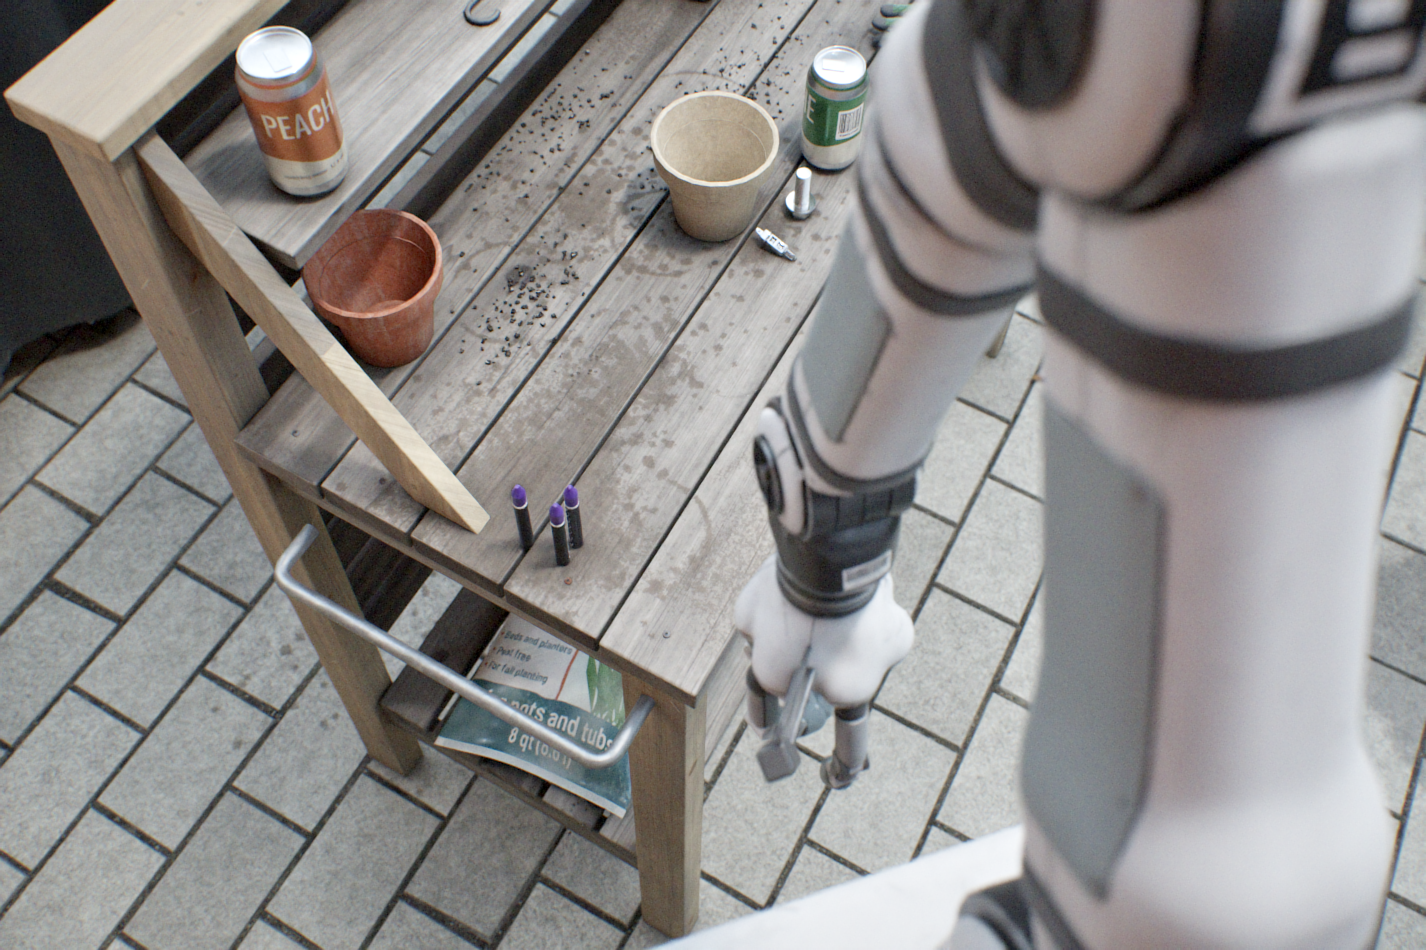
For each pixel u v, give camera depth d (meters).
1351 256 0.271
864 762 0.790
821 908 0.587
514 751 1.732
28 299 2.203
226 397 1.217
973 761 2.060
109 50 0.983
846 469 0.587
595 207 1.417
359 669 1.708
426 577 1.876
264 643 2.127
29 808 1.975
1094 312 0.301
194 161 1.091
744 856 1.971
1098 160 0.268
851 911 0.586
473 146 1.507
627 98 1.506
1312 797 0.339
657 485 1.236
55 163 2.029
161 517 2.241
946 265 0.415
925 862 0.601
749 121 1.368
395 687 1.803
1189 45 0.241
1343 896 0.344
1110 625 0.334
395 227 1.273
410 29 1.184
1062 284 0.313
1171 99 0.245
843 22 1.587
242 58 0.986
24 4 1.888
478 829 1.978
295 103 0.988
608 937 1.902
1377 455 0.303
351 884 1.929
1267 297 0.272
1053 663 0.373
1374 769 0.369
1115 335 0.295
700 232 1.382
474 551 1.192
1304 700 0.326
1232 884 0.338
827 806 2.014
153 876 1.929
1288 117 0.253
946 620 2.186
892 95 0.388
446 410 1.272
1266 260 0.268
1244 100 0.245
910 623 0.770
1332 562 0.309
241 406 1.243
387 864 1.946
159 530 2.227
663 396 1.290
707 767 2.041
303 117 1.001
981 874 0.596
